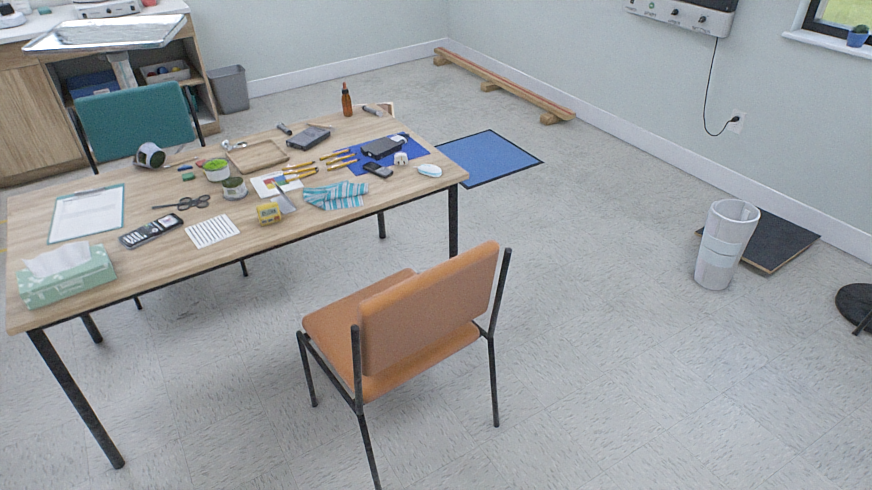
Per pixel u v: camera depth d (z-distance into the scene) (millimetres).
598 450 1998
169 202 2016
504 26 4576
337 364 1765
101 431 1884
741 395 2163
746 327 2443
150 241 1829
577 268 2796
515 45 4536
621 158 3661
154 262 1740
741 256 2726
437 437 2061
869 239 2711
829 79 2645
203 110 4216
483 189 3416
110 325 2586
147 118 2653
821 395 2150
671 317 2506
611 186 3394
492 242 1567
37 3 3651
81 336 2536
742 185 3196
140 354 2437
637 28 3475
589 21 3787
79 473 1995
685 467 1935
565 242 2968
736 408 2117
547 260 2854
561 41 4076
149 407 2212
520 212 3205
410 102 4498
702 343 2378
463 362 2340
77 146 3681
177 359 2407
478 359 2350
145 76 3966
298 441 2068
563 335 2442
